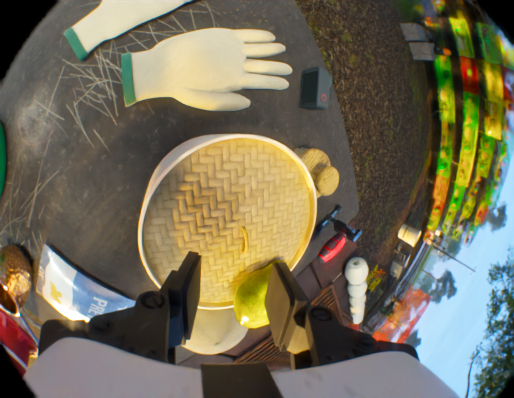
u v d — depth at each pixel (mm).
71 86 93
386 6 772
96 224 179
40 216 115
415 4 963
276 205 201
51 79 63
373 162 1385
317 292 580
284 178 197
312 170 289
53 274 125
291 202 214
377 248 2247
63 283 135
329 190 281
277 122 272
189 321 64
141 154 189
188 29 144
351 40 800
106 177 171
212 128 226
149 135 186
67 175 134
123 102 149
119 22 80
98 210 177
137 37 115
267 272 203
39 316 112
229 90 202
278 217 210
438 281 28863
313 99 248
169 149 207
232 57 179
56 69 61
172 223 150
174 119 195
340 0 607
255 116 250
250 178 174
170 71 152
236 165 163
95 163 156
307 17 610
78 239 166
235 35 165
